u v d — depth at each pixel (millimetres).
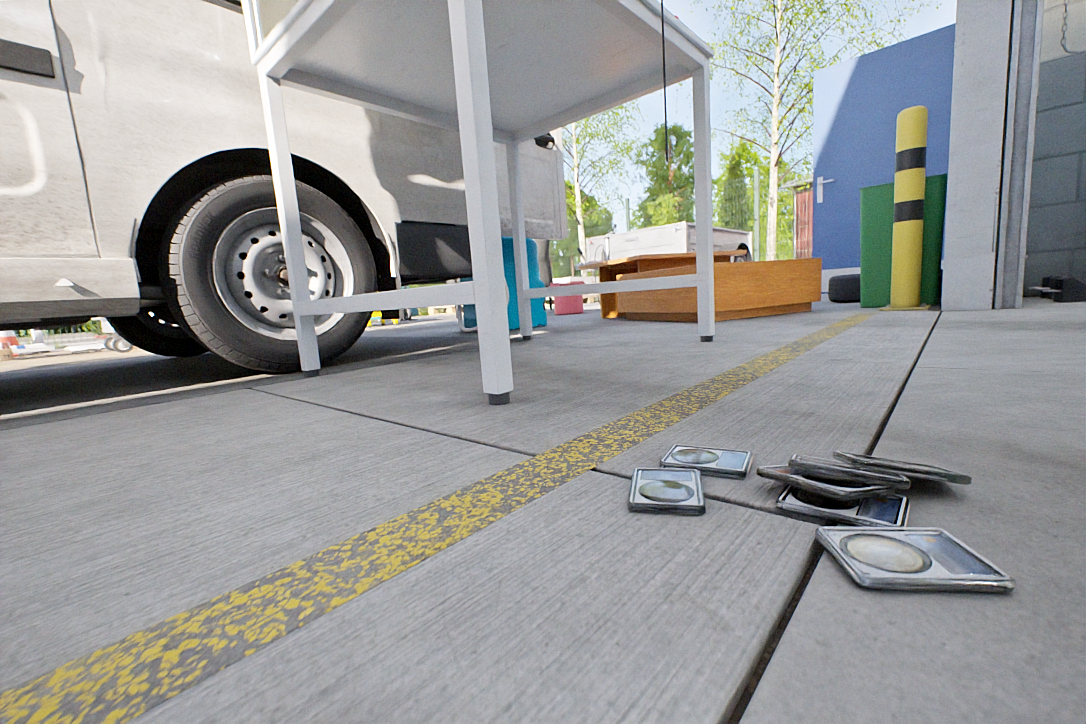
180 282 1267
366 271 1651
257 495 493
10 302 1042
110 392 1366
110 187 1146
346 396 1025
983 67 1801
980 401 639
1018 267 1821
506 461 540
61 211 1093
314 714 219
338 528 404
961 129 1867
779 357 1115
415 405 880
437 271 1878
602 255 4832
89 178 1116
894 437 526
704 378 934
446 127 1719
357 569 337
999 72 1775
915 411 616
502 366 825
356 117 1595
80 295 1121
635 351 1418
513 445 597
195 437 760
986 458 451
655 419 666
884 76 3999
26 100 1034
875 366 928
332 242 1581
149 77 1191
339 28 1136
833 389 767
